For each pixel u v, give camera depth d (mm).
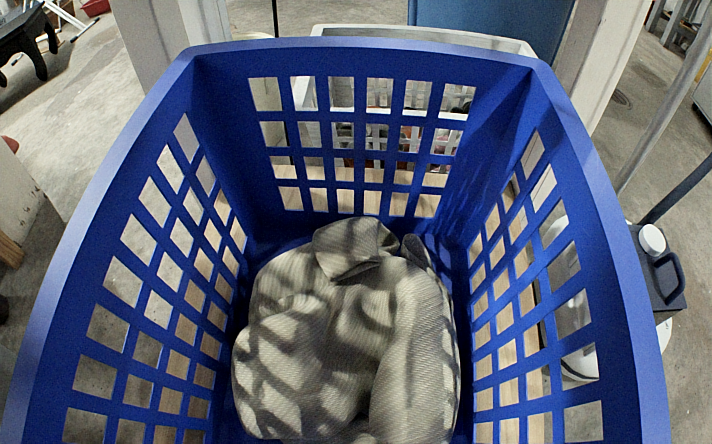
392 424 306
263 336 350
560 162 255
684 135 1054
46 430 141
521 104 328
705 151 1007
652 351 148
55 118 1159
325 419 316
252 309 413
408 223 489
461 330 422
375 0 1574
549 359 233
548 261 261
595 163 228
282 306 396
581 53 312
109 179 227
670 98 322
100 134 1048
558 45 1063
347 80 932
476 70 316
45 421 142
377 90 951
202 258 489
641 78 1295
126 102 1147
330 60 326
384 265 415
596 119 369
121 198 237
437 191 442
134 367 239
